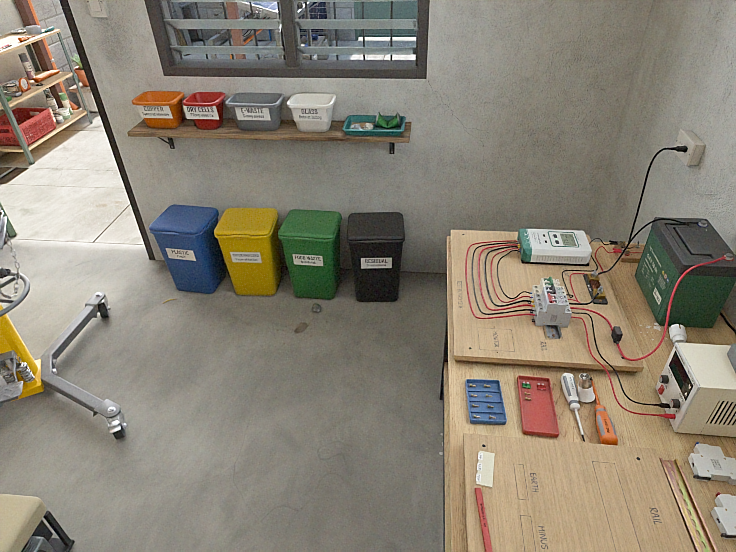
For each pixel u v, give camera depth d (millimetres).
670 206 1784
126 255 3117
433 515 1795
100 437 2087
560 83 2233
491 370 1279
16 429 2130
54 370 2262
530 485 998
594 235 2560
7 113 3938
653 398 1200
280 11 2231
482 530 925
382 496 1855
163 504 1853
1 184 3908
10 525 1499
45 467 1986
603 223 2440
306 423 2113
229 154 2605
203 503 1852
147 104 2304
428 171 2542
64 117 4620
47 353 2330
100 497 1882
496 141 2415
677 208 1734
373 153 2517
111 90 2474
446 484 1669
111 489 1905
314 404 2189
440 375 2300
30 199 3710
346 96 2366
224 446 2037
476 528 935
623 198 2209
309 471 1940
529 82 2244
